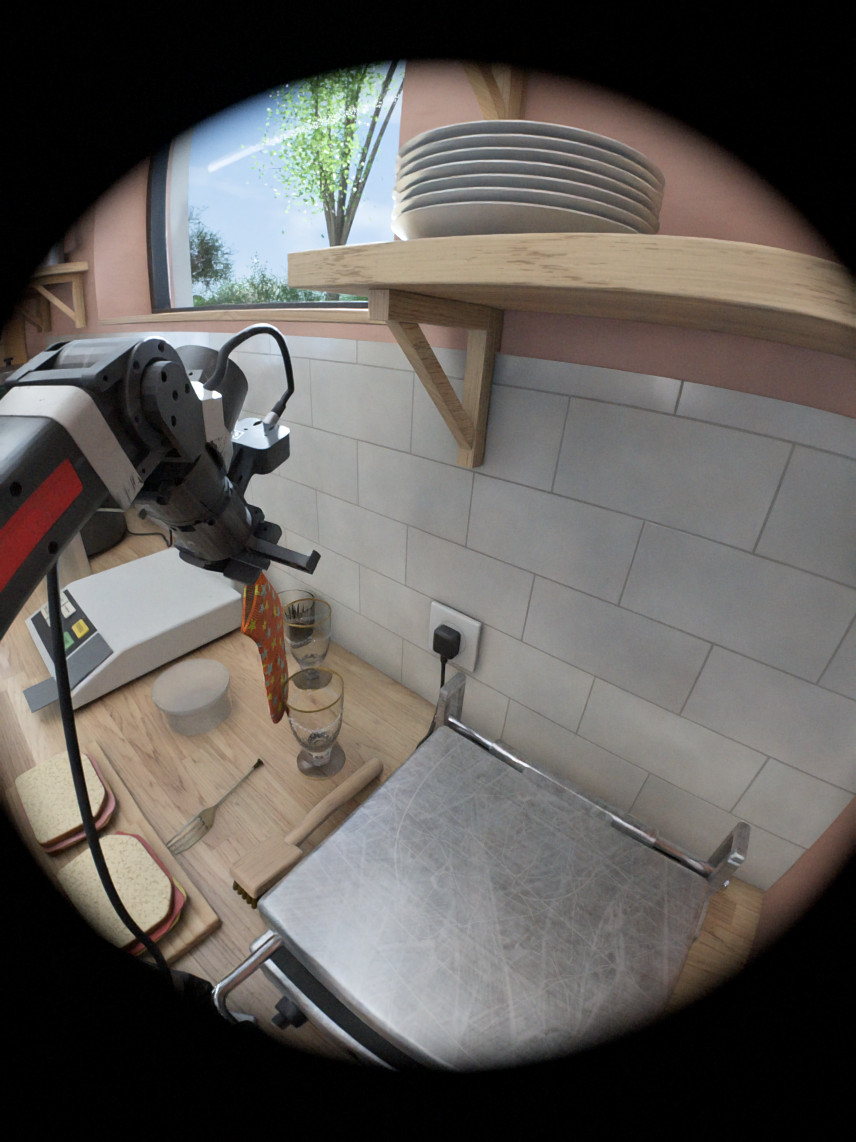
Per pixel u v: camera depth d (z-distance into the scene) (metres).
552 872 0.337
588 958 0.279
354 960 0.271
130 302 1.139
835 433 0.301
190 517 0.291
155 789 0.535
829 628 0.347
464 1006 0.250
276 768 0.589
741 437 0.345
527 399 0.448
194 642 0.763
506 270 0.230
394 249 0.266
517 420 0.463
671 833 0.520
